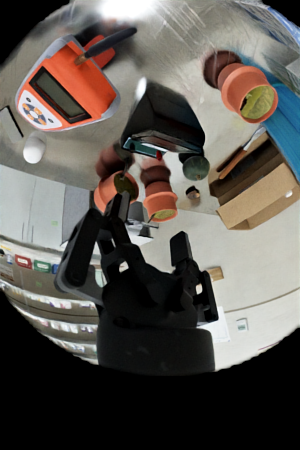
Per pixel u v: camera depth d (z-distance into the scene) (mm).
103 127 342
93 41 185
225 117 379
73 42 116
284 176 482
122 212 140
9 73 165
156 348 53
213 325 807
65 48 111
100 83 156
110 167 441
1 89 180
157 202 481
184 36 222
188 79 292
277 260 694
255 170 589
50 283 1280
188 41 230
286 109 278
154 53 242
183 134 285
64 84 137
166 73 276
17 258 1002
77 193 1004
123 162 436
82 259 84
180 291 115
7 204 1028
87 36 188
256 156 522
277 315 543
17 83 196
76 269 76
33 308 915
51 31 148
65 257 91
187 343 58
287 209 734
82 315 1268
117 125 346
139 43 222
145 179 509
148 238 1014
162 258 1339
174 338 60
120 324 70
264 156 531
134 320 77
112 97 175
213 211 802
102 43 98
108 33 195
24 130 285
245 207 576
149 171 484
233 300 794
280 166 489
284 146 297
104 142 373
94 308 1359
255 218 736
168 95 314
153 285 98
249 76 230
